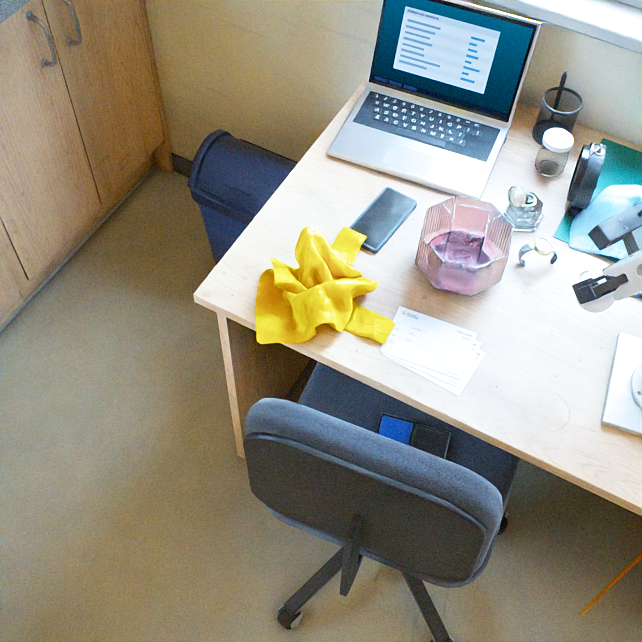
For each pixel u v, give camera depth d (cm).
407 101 177.8
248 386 187.8
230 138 216.5
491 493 108.2
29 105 193.7
